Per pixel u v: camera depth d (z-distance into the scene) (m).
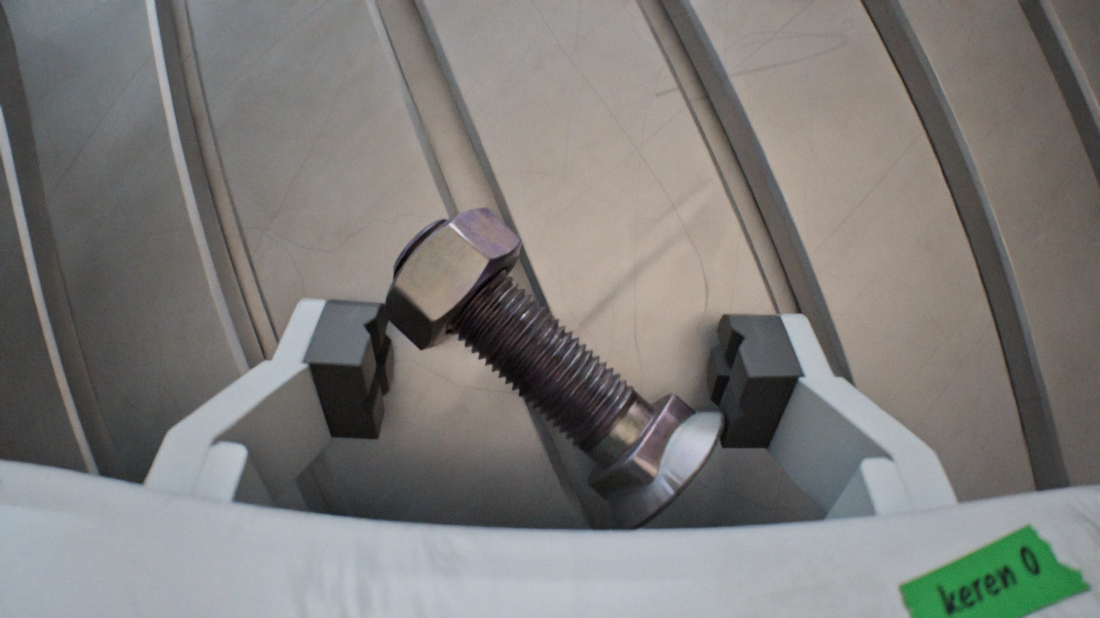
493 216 0.104
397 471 0.114
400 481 0.114
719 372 0.106
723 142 0.131
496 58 0.118
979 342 0.118
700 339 0.116
